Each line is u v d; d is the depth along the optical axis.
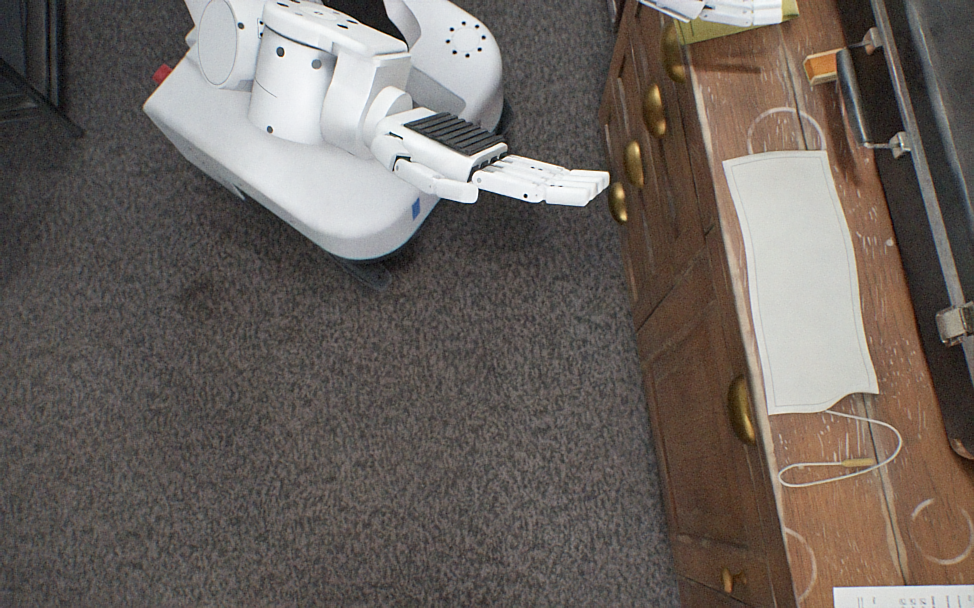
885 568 0.871
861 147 0.972
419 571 1.731
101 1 2.042
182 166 1.942
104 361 1.848
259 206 1.915
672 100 1.200
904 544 0.876
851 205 0.957
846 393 0.895
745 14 0.905
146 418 1.818
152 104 1.565
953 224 0.822
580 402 1.796
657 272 1.443
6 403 1.835
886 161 0.934
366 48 0.617
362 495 1.767
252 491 1.777
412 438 1.790
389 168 0.586
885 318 0.928
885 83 0.913
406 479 1.772
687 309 1.268
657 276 1.447
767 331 0.928
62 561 1.758
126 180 1.939
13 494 1.791
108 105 1.982
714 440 1.213
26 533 1.773
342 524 1.756
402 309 1.852
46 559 1.760
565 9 1.998
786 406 0.909
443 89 1.567
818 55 0.980
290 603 1.725
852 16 0.965
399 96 0.646
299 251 1.889
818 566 0.874
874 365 0.917
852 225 0.952
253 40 0.684
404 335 1.839
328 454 1.788
